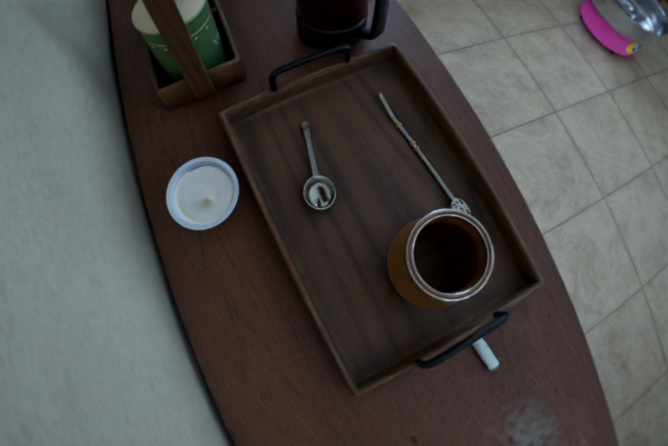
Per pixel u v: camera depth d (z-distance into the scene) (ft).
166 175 1.407
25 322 0.538
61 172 0.867
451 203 1.346
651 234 4.245
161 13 0.966
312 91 1.481
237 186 1.265
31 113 0.774
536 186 4.384
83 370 0.654
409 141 1.416
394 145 1.425
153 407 0.861
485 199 1.342
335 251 1.322
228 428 1.180
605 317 3.966
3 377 0.423
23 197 0.661
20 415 0.419
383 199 1.371
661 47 5.239
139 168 1.415
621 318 3.955
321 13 1.325
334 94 1.479
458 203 1.341
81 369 0.648
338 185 1.382
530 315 1.286
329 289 1.289
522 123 4.608
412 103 1.474
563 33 5.095
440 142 1.432
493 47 4.927
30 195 0.691
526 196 4.347
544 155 4.497
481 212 1.364
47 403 0.498
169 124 1.464
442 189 1.384
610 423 1.163
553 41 5.030
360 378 1.214
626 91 4.856
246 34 1.583
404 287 1.062
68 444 0.494
